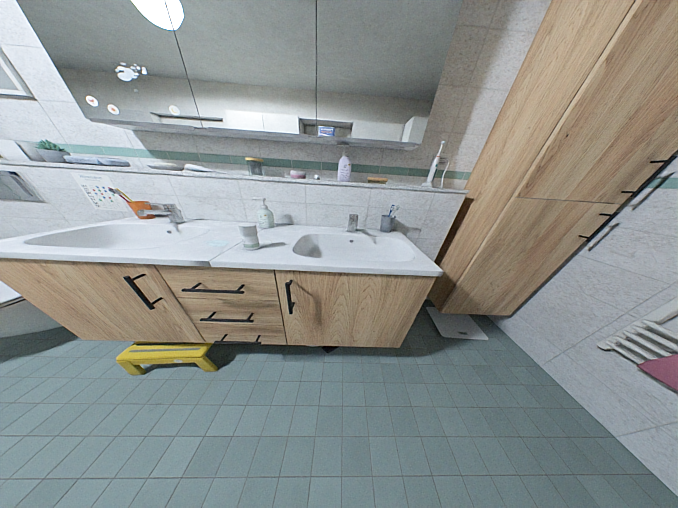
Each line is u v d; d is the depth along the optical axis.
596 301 0.787
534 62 0.646
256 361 0.905
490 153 0.808
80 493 0.511
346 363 0.924
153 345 0.790
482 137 0.833
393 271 0.500
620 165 0.613
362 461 0.604
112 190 0.706
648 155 0.596
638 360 0.614
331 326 0.667
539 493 0.563
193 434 0.640
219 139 0.829
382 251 0.819
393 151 0.863
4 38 0.646
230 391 0.773
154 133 0.813
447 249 1.063
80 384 0.764
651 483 0.597
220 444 0.621
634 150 0.588
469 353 1.026
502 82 0.725
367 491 0.546
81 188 0.796
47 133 0.810
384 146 0.797
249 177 0.770
